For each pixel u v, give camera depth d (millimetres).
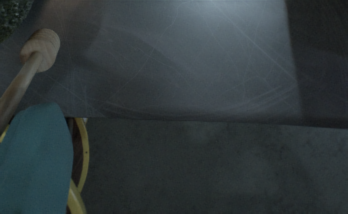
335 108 181
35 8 149
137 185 1146
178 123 1130
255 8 165
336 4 171
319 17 171
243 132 1173
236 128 1166
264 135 1187
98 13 154
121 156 1119
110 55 158
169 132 1131
